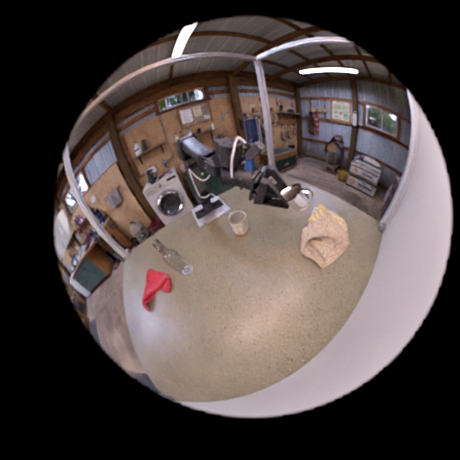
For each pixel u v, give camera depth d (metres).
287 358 0.179
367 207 1.570
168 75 0.652
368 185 1.682
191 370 0.133
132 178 1.352
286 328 0.259
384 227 0.382
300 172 2.757
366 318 0.137
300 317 0.277
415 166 0.127
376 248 0.359
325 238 0.425
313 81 1.634
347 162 2.447
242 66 1.029
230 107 1.828
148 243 0.603
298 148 3.579
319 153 3.201
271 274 0.407
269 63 1.030
